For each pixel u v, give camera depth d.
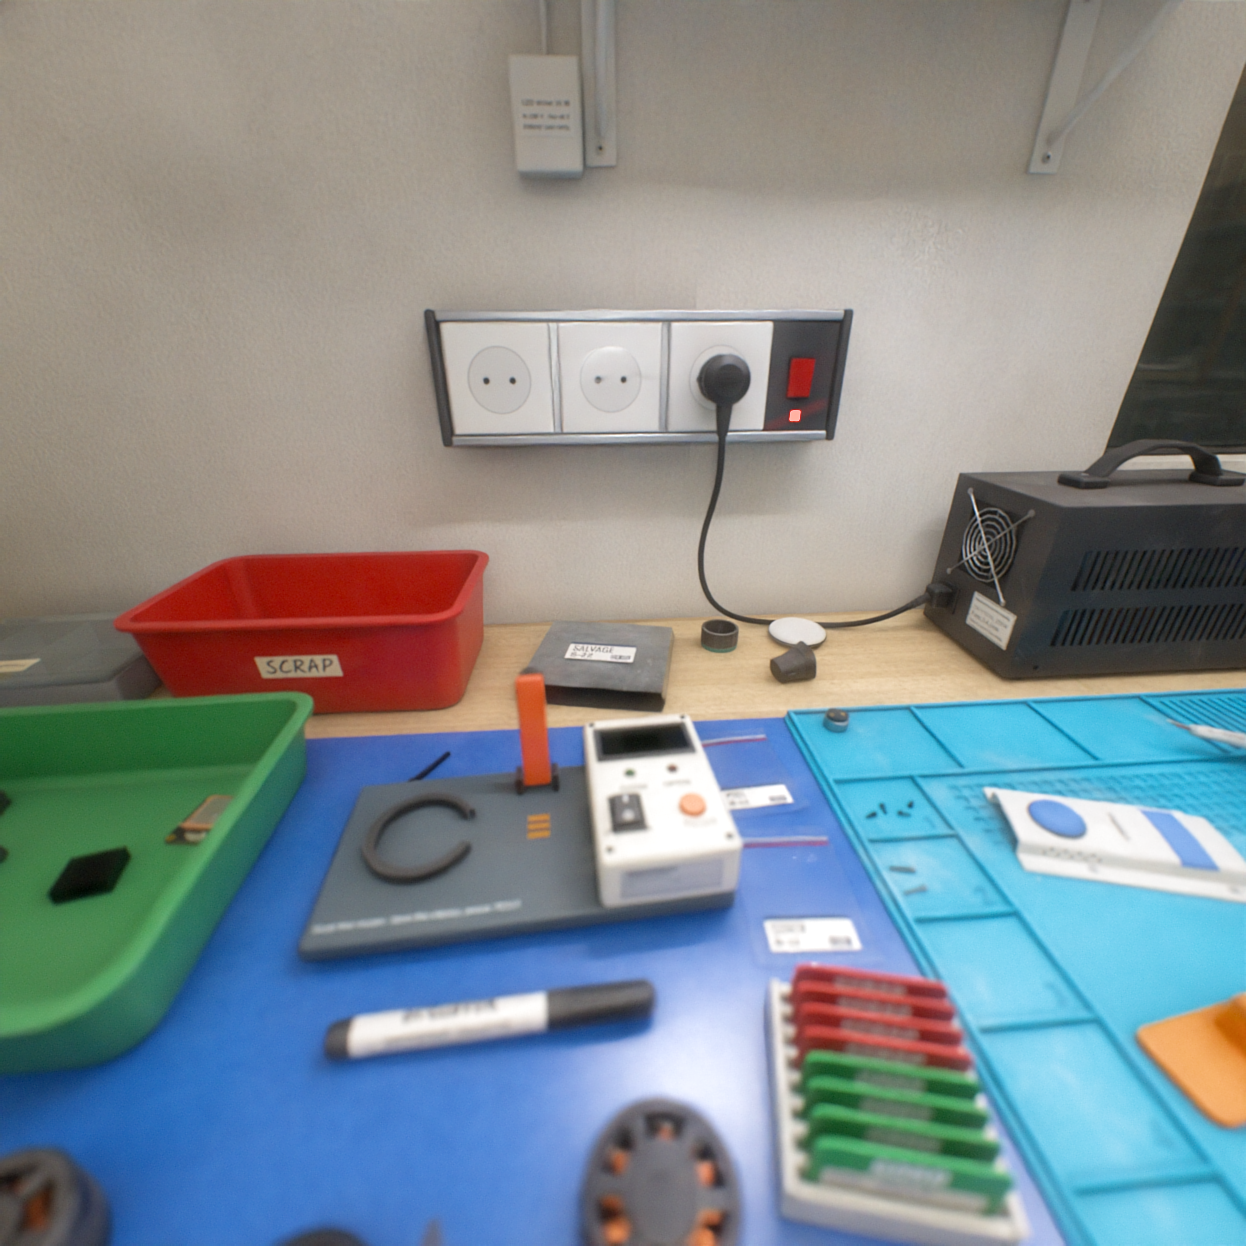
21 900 0.289
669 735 0.336
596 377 0.453
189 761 0.374
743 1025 0.238
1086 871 0.301
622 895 0.266
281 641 0.407
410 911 0.270
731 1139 0.204
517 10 0.390
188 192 0.421
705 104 0.420
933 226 0.465
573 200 0.441
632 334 0.441
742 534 0.575
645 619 0.603
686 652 0.537
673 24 0.399
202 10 0.378
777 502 0.562
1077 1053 0.225
